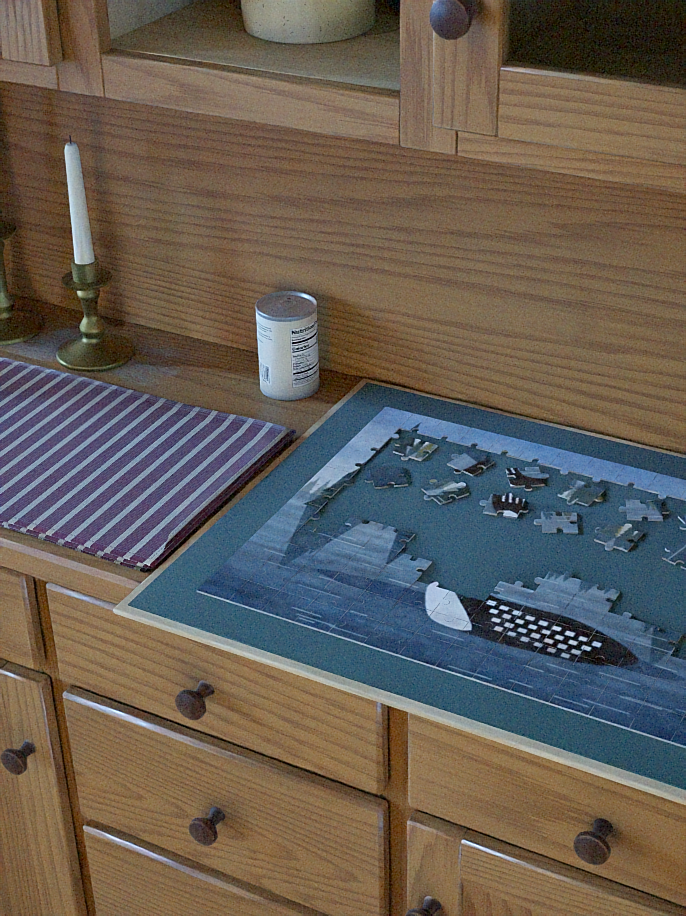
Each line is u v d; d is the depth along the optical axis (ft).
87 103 5.694
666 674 4.153
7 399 5.549
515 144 3.856
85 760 5.306
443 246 5.242
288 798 4.867
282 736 4.737
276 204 5.497
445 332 5.407
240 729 4.819
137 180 5.754
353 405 5.465
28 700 5.299
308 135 5.292
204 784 5.044
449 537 4.745
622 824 4.218
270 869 5.091
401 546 4.698
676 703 4.050
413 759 4.500
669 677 4.142
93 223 5.964
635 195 4.810
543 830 4.379
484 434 5.260
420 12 3.808
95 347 5.821
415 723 4.424
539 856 4.511
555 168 3.834
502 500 4.905
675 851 4.171
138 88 4.342
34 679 5.255
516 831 4.435
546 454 5.139
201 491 4.993
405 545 4.713
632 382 5.137
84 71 4.405
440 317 5.387
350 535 4.754
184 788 5.107
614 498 4.912
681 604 4.428
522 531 4.764
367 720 4.516
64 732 5.407
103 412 5.452
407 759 4.615
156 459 5.170
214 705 4.824
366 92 3.998
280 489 5.001
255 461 5.120
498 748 4.310
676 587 4.499
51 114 5.804
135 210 5.829
